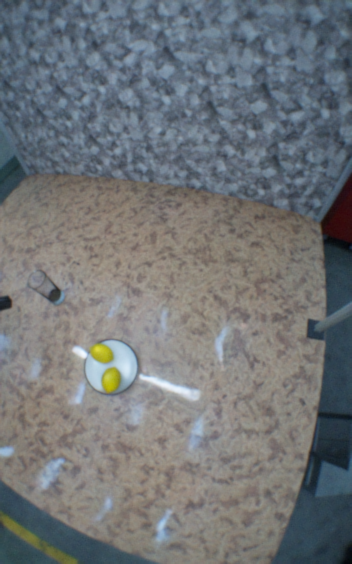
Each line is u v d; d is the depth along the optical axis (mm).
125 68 539
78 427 510
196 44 433
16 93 660
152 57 493
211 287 699
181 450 476
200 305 672
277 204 844
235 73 478
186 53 463
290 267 716
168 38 432
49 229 871
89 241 820
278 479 410
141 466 458
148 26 408
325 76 387
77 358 609
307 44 336
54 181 1047
